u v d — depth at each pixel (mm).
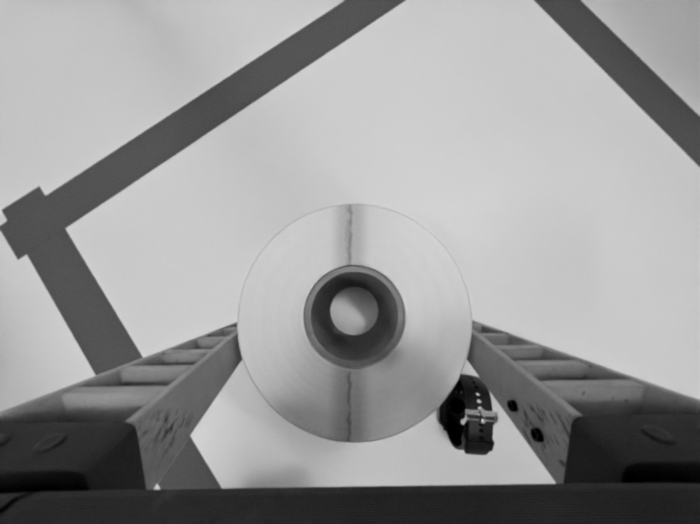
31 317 219
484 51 255
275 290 118
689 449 53
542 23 259
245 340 115
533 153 239
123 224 231
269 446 204
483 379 105
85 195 235
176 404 77
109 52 257
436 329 115
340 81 251
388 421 110
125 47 257
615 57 253
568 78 250
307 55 255
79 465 51
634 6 262
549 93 248
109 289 222
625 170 236
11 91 251
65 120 246
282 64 253
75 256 227
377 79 251
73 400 75
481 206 232
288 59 254
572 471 63
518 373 83
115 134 244
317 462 202
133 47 257
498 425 205
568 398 75
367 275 129
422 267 119
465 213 231
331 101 248
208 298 221
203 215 232
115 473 57
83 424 61
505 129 243
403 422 110
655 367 211
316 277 119
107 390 75
